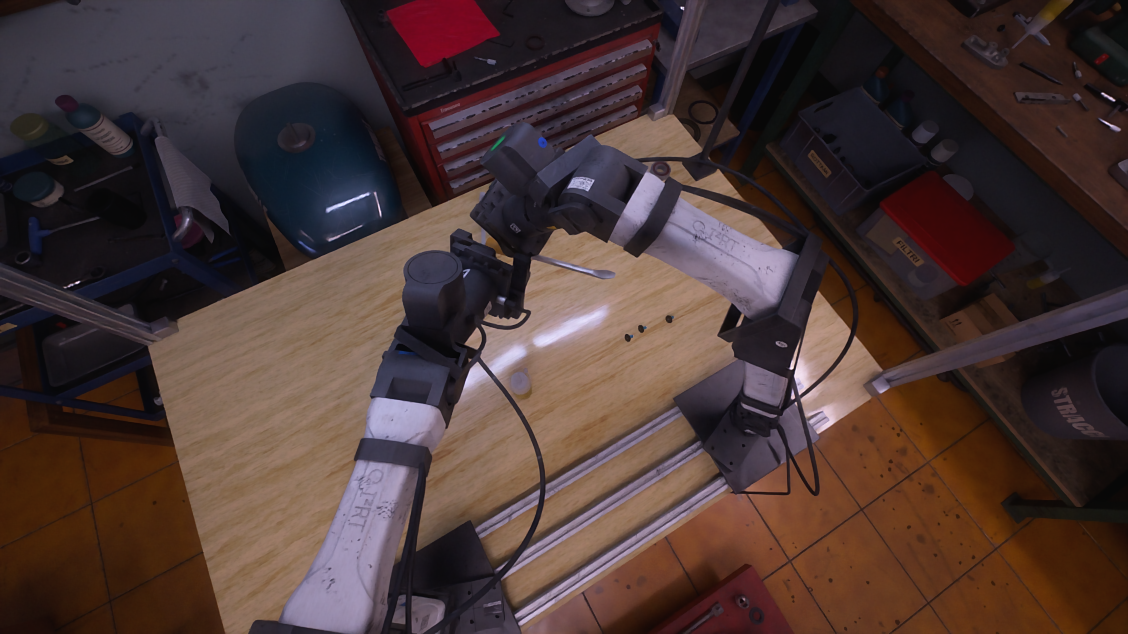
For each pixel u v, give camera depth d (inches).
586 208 17.10
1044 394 56.64
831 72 85.42
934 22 47.70
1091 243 63.19
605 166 17.25
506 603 28.26
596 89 46.20
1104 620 59.90
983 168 70.61
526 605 28.66
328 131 44.76
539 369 34.67
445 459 32.14
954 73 45.22
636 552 30.45
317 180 44.02
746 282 16.98
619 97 49.54
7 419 64.26
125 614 56.57
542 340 35.49
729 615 51.87
